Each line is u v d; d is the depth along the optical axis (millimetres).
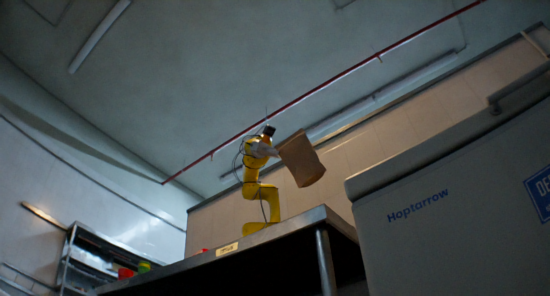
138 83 3408
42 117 3068
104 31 2746
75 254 2515
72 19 2606
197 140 4206
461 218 495
